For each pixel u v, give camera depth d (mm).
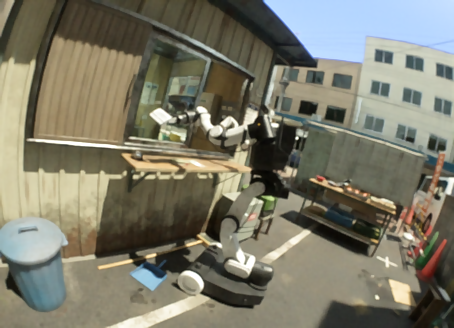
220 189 2360
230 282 1411
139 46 1172
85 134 1114
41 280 683
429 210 4185
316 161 5573
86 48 934
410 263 2281
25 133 857
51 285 744
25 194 927
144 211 1699
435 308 851
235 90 2700
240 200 1404
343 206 4927
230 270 1436
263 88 2342
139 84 1331
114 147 1283
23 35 648
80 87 1001
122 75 1168
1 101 677
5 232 639
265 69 2281
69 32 819
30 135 857
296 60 2597
